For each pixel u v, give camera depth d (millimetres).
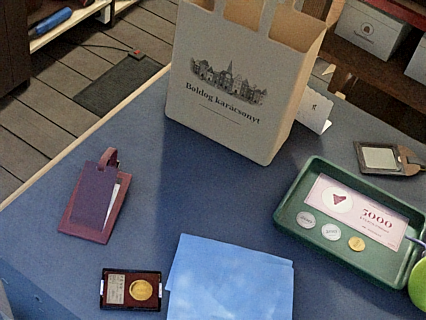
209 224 789
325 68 2514
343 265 769
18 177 1906
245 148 864
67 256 726
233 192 831
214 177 843
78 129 2078
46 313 747
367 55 1162
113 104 2170
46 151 1993
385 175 896
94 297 696
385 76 1126
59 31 2168
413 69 1122
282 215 811
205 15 735
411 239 784
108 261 731
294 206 825
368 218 830
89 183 754
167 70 1011
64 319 717
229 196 825
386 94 1381
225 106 827
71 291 697
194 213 797
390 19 1092
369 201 851
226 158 870
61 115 2110
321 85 2434
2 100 2117
